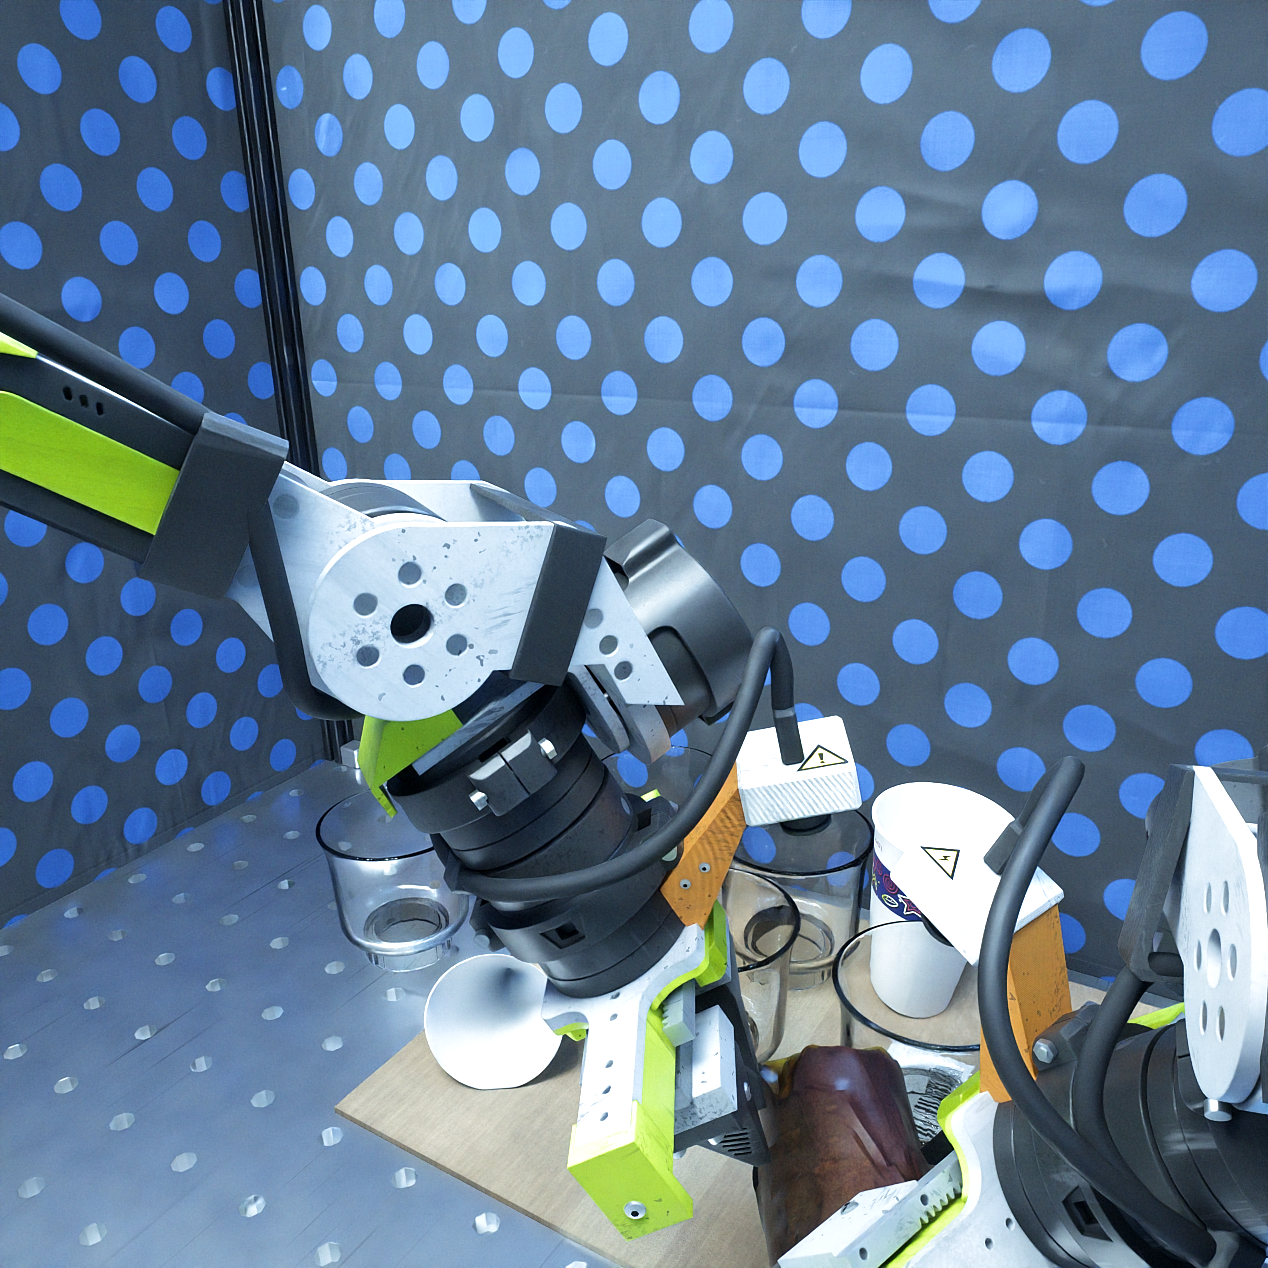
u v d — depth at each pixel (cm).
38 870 74.3
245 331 81.6
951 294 57.3
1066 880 64.1
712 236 63.4
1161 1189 25.8
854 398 61.9
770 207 61.0
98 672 75.8
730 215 62.4
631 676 32.0
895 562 63.7
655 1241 48.1
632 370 69.2
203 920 73.2
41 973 68.1
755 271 62.7
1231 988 20.1
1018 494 58.7
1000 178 54.2
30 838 73.5
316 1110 56.6
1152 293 52.2
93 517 24.3
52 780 74.2
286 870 79.0
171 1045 61.5
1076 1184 27.3
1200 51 48.2
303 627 27.6
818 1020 61.6
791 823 34.5
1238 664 55.4
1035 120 52.6
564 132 66.4
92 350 22.3
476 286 73.6
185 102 74.2
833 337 61.5
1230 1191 24.4
